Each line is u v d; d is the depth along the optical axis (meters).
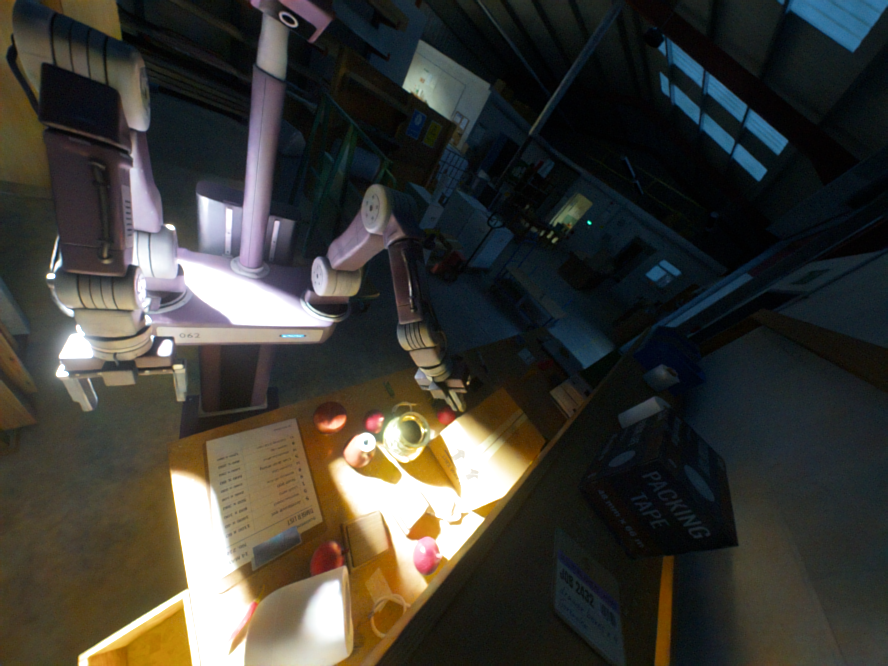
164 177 2.473
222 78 3.906
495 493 0.816
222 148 3.304
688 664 0.394
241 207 0.730
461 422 0.882
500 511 0.354
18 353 1.209
